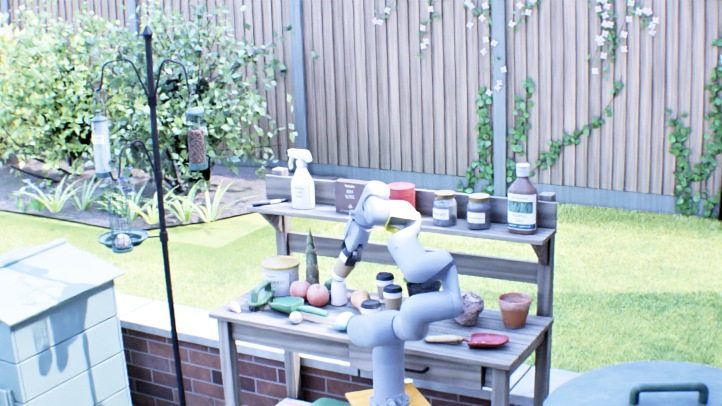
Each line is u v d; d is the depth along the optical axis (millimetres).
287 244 3838
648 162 7622
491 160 8249
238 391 3633
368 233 3073
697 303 5827
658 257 6649
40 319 3808
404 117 8506
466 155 8326
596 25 7540
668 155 7540
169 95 8071
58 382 3921
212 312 3542
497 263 3458
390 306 3443
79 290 3959
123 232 3626
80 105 8598
